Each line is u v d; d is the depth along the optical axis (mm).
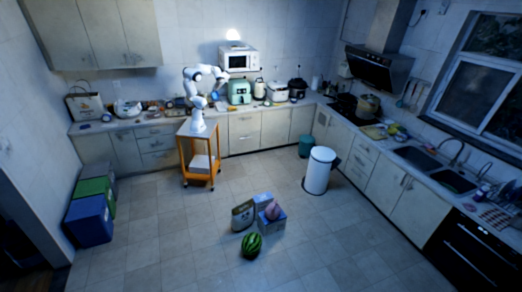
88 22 2350
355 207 2991
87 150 2754
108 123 2774
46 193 2005
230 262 2308
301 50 3753
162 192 3016
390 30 2686
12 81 1842
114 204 2705
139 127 2842
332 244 2536
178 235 2520
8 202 1697
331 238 2597
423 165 2656
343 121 3164
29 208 1776
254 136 3582
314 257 2401
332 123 3427
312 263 2347
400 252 2503
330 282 2204
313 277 2233
